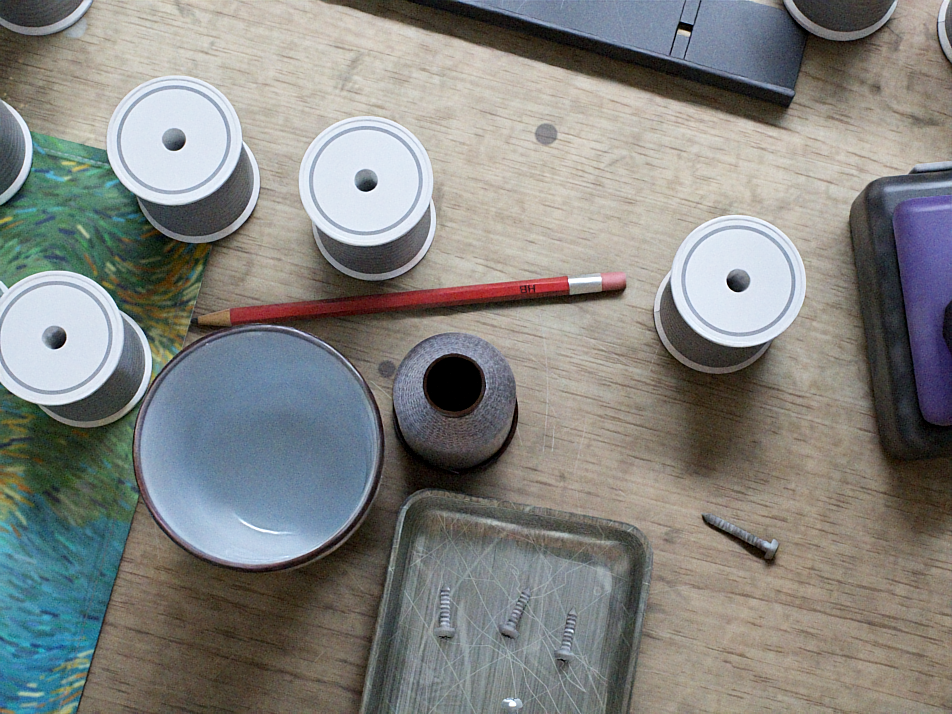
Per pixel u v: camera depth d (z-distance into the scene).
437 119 0.728
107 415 0.693
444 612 0.684
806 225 0.722
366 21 0.735
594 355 0.711
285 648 0.689
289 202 0.721
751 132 0.729
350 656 0.689
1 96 0.727
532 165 0.725
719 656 0.691
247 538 0.685
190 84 0.661
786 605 0.695
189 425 0.672
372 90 0.729
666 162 0.726
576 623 0.690
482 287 0.709
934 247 0.661
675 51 0.731
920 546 0.700
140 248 0.714
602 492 0.702
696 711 0.687
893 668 0.691
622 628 0.685
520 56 0.733
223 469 0.693
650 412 0.708
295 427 0.696
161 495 0.627
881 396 0.690
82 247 0.713
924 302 0.658
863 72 0.734
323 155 0.660
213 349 0.629
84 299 0.646
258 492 0.692
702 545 0.699
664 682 0.689
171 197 0.654
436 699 0.684
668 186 0.724
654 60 0.720
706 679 0.690
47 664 0.684
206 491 0.688
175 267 0.713
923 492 0.704
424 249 0.713
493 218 0.721
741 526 0.700
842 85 0.733
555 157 0.726
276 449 0.695
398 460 0.703
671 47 0.731
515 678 0.686
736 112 0.730
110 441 0.700
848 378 0.711
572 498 0.701
